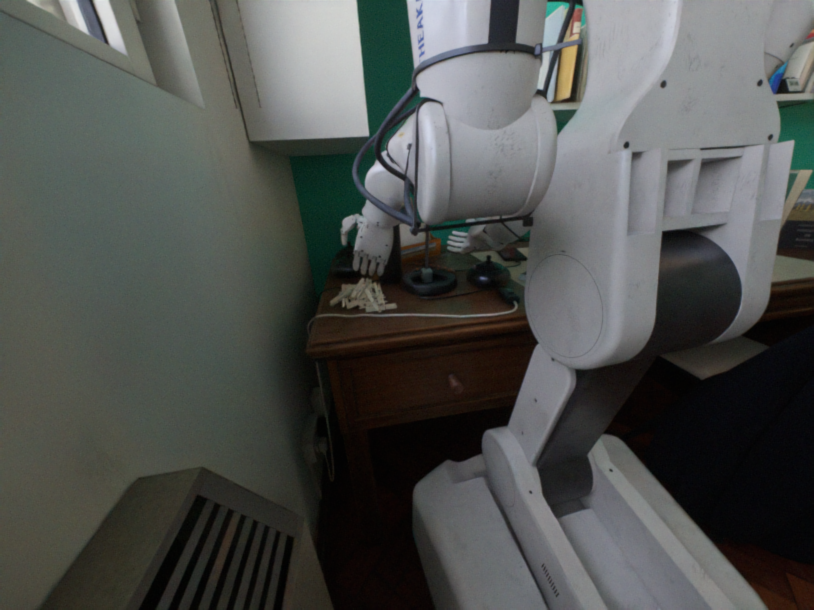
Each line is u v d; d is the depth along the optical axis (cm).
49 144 22.9
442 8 17.1
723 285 29.8
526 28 17.1
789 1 32.3
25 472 19.0
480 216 23.5
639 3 26.1
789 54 34.9
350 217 61.3
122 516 23.6
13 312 19.3
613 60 29.4
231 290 50.1
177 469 32.4
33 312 20.4
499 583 48.4
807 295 72.5
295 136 67.7
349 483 105.5
